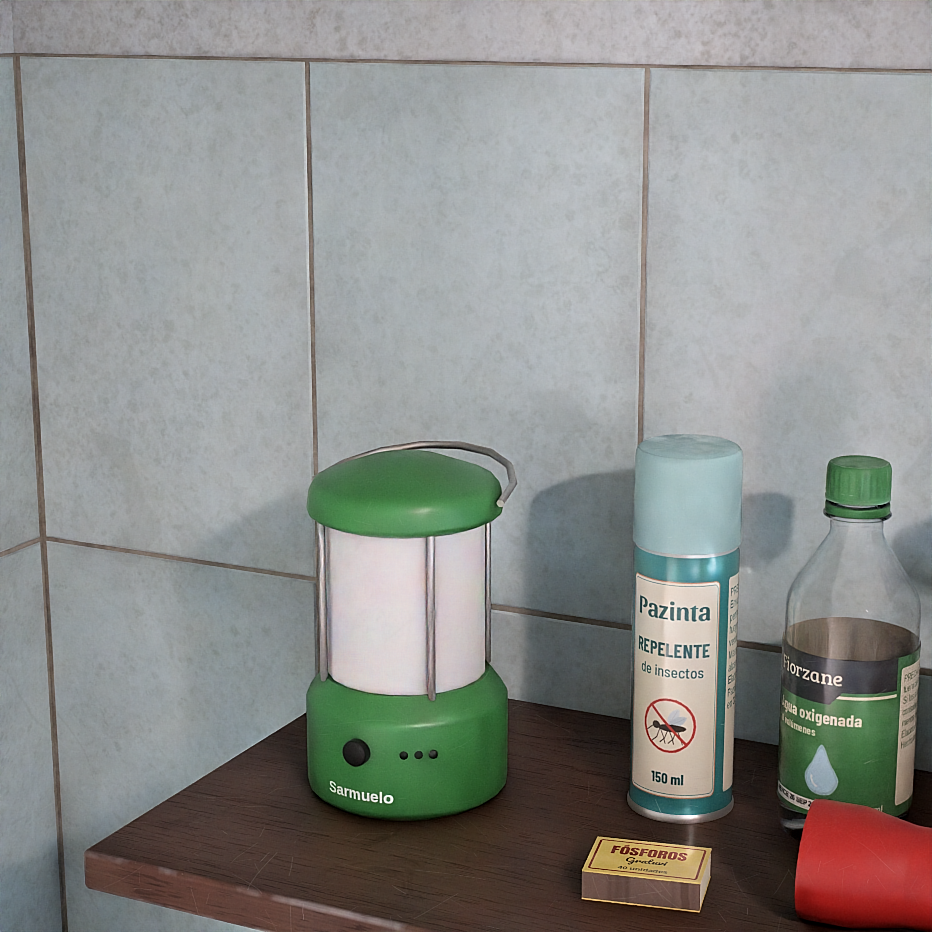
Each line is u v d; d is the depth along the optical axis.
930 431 0.969
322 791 0.959
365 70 1.066
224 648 1.194
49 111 1.166
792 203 0.975
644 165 1.007
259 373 1.139
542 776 0.999
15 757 1.239
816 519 1.006
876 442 0.983
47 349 1.205
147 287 1.162
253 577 1.173
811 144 0.965
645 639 0.931
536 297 1.049
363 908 0.857
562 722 1.071
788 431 1.002
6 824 1.238
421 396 1.094
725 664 0.931
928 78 0.932
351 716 0.937
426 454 0.956
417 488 0.917
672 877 0.855
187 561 1.194
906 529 0.985
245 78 1.101
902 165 0.947
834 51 0.957
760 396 1.005
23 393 1.208
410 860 0.904
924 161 0.942
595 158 1.017
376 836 0.929
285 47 1.093
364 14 1.066
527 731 1.058
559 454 1.064
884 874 0.810
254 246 1.122
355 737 0.936
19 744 1.241
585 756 1.024
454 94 1.045
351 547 0.928
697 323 1.012
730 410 1.014
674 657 0.924
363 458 0.951
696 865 0.866
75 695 1.256
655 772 0.941
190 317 1.153
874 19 0.945
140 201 1.151
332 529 0.938
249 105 1.103
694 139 0.991
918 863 0.809
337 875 0.889
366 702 0.937
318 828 0.938
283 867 0.897
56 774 1.280
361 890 0.874
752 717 1.046
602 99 1.008
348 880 0.884
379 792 0.938
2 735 1.225
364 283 1.095
